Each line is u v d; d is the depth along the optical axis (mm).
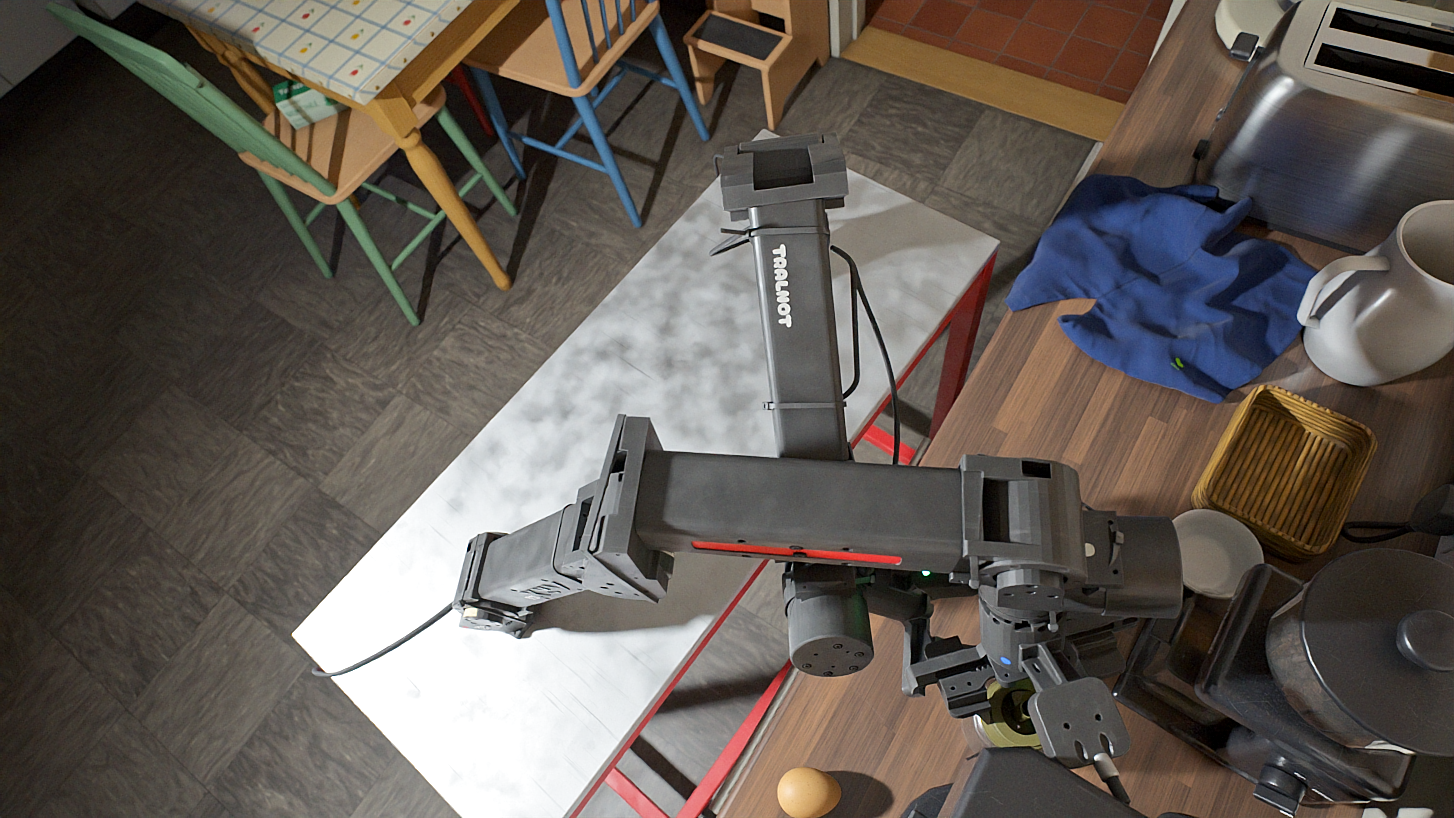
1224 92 1037
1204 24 1094
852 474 462
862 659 599
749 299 975
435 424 2037
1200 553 778
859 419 884
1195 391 845
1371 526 772
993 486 455
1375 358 779
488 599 699
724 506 461
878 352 918
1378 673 486
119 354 2287
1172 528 483
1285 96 806
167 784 1720
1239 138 871
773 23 2464
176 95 1671
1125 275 921
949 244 971
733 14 2332
